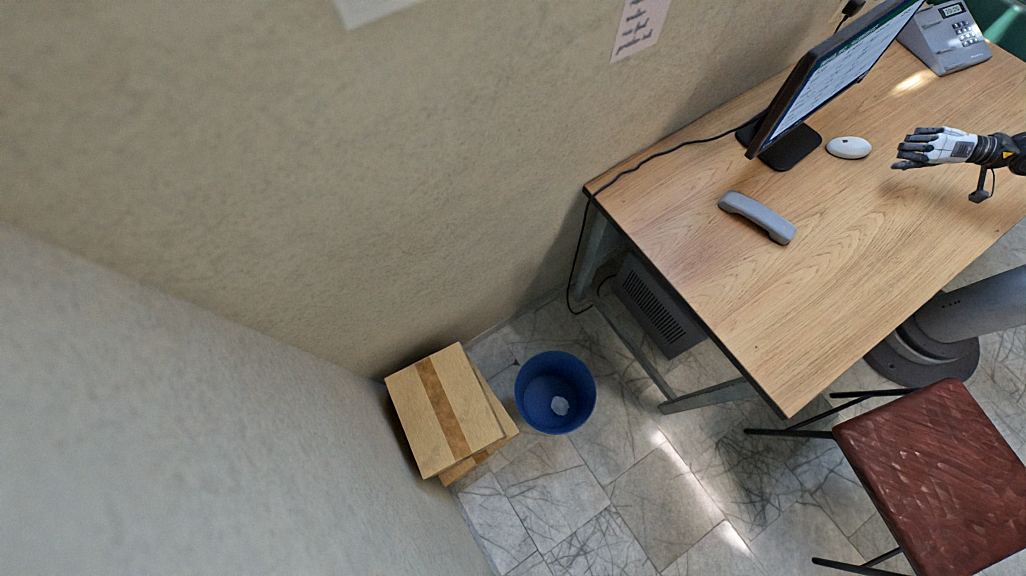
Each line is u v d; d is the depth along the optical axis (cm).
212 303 60.2
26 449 27.9
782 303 86.5
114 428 35.2
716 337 84.6
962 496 93.5
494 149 69.6
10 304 32.7
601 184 100.0
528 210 95.1
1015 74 110.7
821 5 95.8
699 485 139.2
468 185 73.7
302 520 52.7
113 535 30.0
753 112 107.8
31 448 28.2
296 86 42.0
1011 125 103.6
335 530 58.5
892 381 150.0
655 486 139.6
